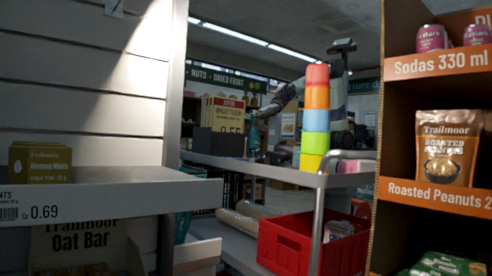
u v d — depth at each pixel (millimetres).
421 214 761
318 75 807
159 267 520
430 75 501
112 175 374
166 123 521
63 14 424
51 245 395
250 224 1274
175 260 703
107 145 474
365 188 4131
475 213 425
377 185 584
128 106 492
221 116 1335
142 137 520
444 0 3544
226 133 1337
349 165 875
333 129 1426
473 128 493
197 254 740
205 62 6780
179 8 521
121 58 482
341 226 1007
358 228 2532
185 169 908
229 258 1007
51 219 244
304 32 5423
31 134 407
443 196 473
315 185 717
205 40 6271
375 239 591
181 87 531
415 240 747
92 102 458
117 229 452
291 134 5563
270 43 5315
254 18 4950
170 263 531
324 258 756
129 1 484
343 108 1401
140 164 509
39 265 385
